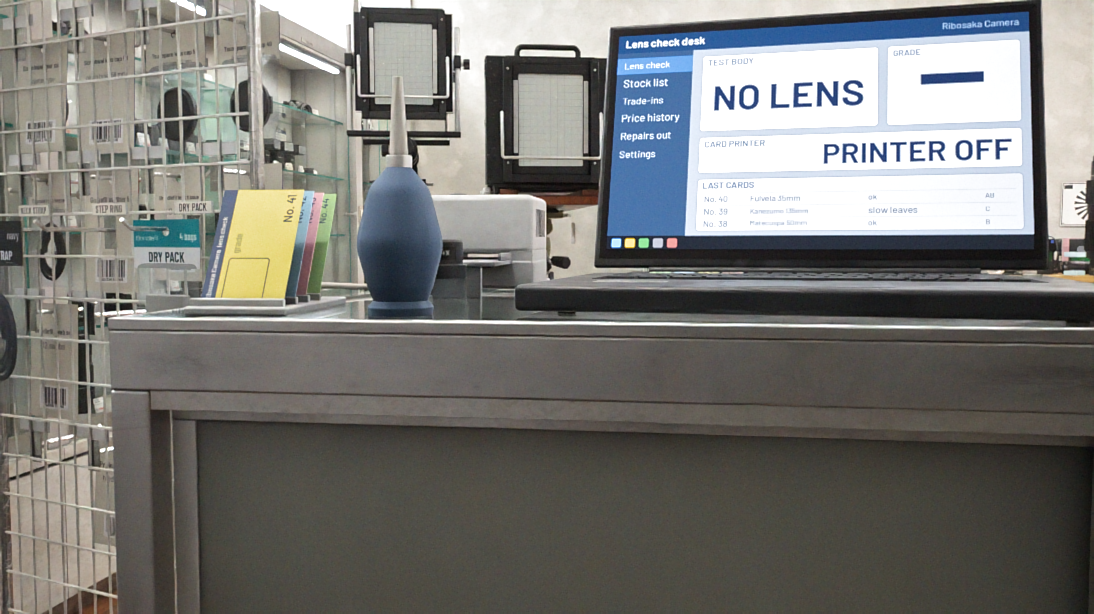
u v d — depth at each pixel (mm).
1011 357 526
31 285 2365
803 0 4920
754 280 678
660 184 846
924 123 799
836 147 814
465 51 5210
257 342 594
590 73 1862
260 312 609
